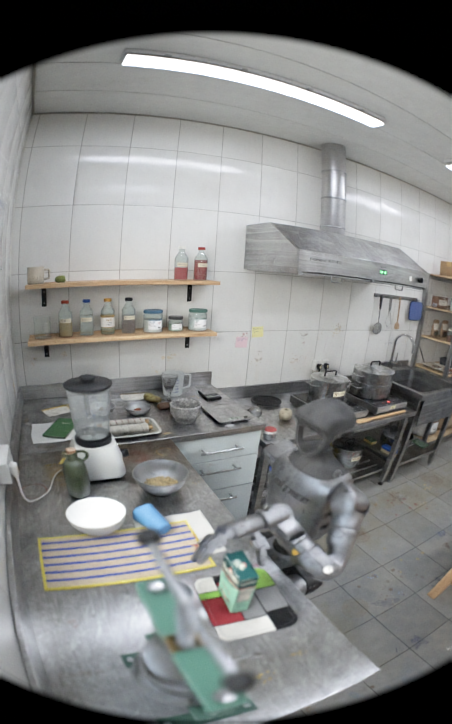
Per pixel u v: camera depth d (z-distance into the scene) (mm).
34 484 1076
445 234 2548
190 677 239
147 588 375
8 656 324
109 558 789
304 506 790
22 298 1594
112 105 1218
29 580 663
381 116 1111
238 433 1619
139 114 1369
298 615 620
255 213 1874
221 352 2142
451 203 2422
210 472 1634
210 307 2006
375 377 2121
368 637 1090
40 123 1210
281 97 1113
